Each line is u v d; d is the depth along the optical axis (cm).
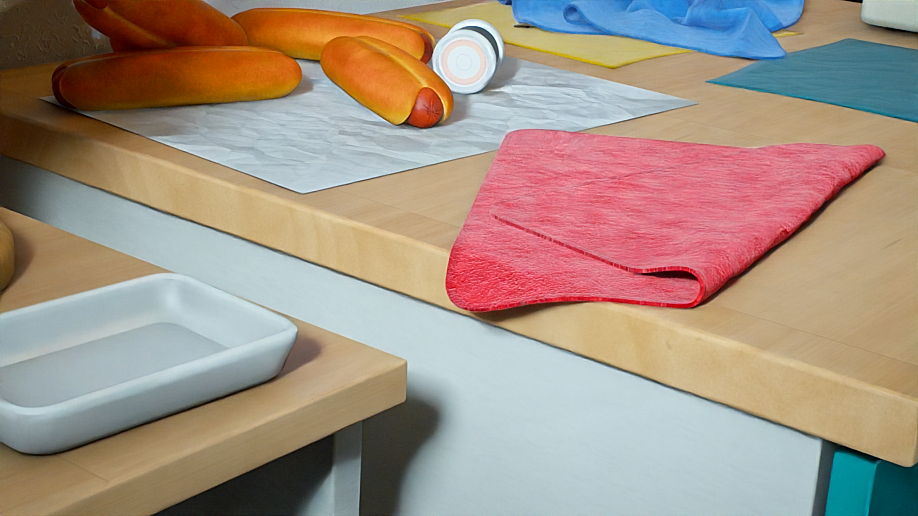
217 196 77.0
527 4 124.7
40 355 61.0
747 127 93.0
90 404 53.7
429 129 88.0
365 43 94.3
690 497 63.9
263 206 75.0
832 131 93.3
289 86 92.3
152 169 79.8
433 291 69.1
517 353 68.1
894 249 71.9
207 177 77.2
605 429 66.0
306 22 102.3
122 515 53.1
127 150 80.9
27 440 53.1
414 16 121.5
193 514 72.1
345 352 64.3
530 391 68.2
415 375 72.5
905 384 56.7
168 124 85.9
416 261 69.4
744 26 115.8
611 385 65.2
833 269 68.7
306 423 59.7
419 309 71.3
